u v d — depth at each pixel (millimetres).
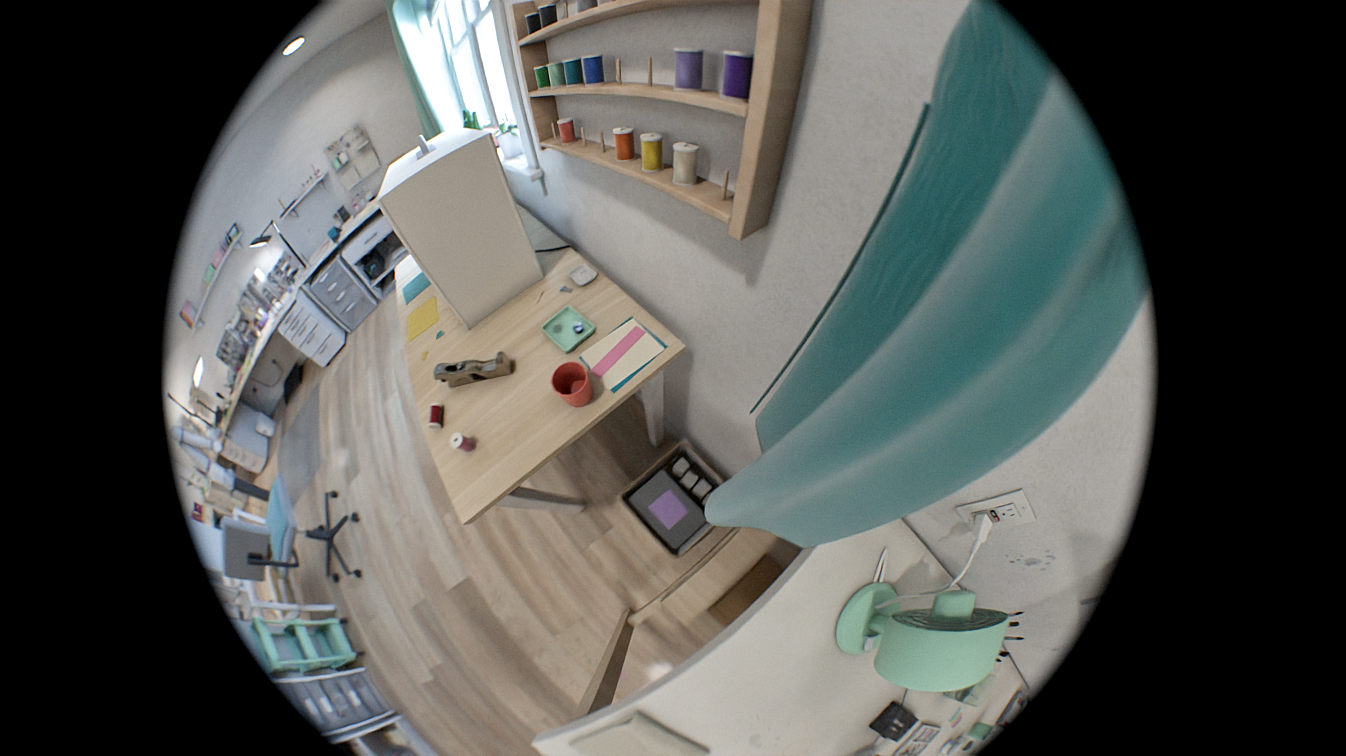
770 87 121
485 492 393
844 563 290
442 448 426
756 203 218
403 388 1309
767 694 197
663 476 985
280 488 437
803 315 301
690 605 733
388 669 426
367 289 1576
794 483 119
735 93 149
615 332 540
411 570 819
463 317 522
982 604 161
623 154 296
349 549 774
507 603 823
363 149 989
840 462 86
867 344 172
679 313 531
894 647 120
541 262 652
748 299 361
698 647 758
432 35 434
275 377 1109
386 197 250
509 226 468
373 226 1271
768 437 346
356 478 1006
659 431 986
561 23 154
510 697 559
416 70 494
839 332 198
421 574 821
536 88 304
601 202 481
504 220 451
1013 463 123
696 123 229
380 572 765
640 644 769
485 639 713
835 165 164
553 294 595
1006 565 123
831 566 291
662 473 990
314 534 581
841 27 68
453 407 466
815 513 221
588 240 641
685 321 533
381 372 1367
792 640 242
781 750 123
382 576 757
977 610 96
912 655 94
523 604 829
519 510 1033
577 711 241
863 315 169
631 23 158
